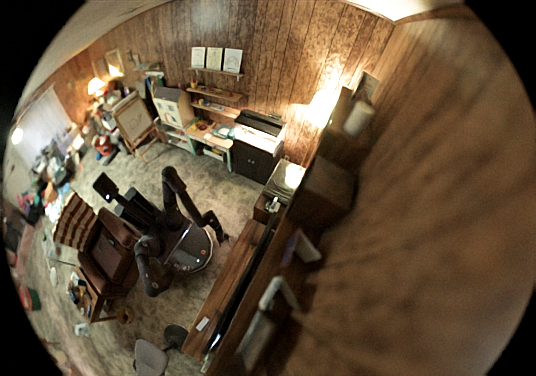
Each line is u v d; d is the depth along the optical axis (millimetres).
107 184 518
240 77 1486
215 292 1261
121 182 2129
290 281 647
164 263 1054
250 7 763
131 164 2317
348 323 253
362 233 400
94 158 2213
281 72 1302
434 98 216
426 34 197
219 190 2370
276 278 574
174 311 1518
